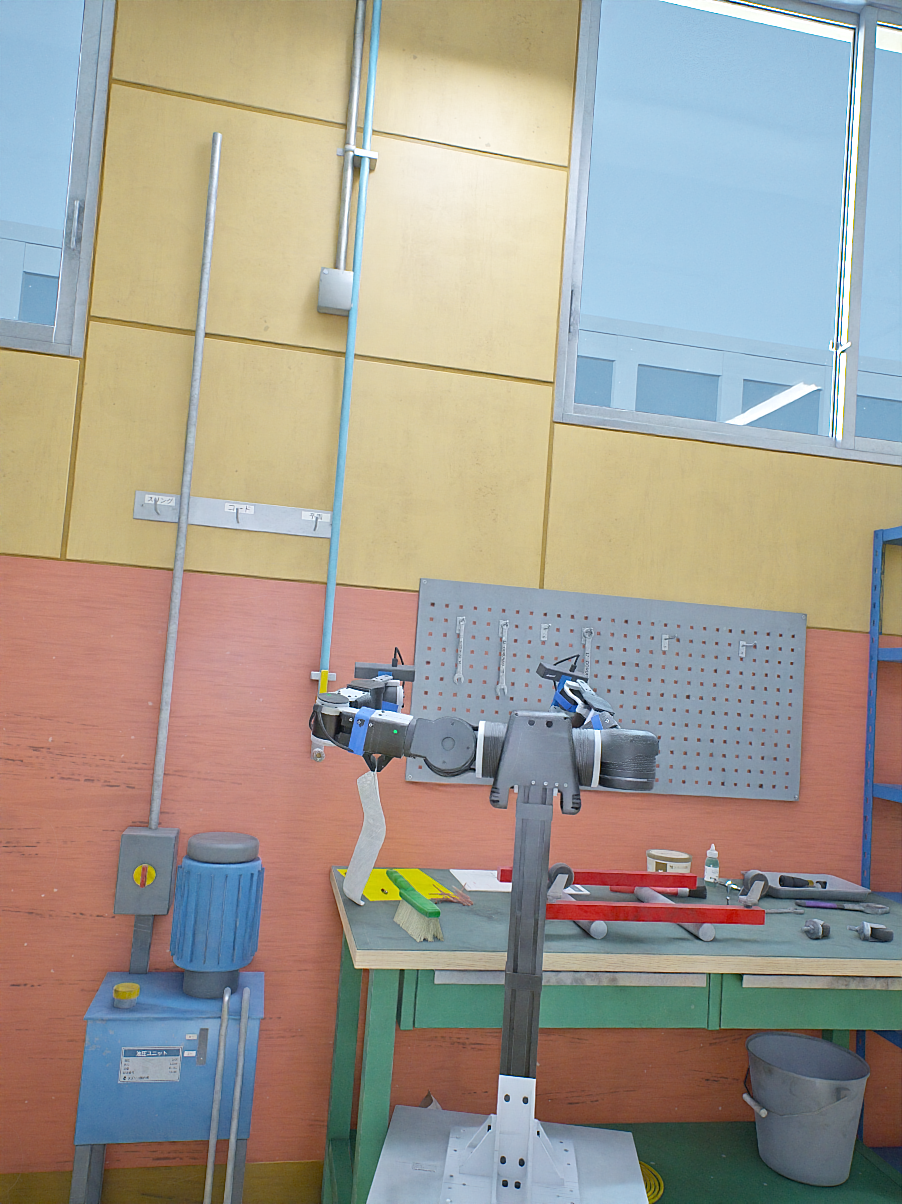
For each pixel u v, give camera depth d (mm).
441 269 2420
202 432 2274
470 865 2346
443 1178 1491
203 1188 2177
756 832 2508
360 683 1730
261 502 2293
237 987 2088
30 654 2165
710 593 2523
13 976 2121
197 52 2324
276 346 2327
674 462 2523
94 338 2236
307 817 2271
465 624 2361
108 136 2269
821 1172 2118
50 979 2136
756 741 2505
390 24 2429
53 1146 2119
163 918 2192
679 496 2521
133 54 2293
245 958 2035
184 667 2233
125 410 2241
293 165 2357
